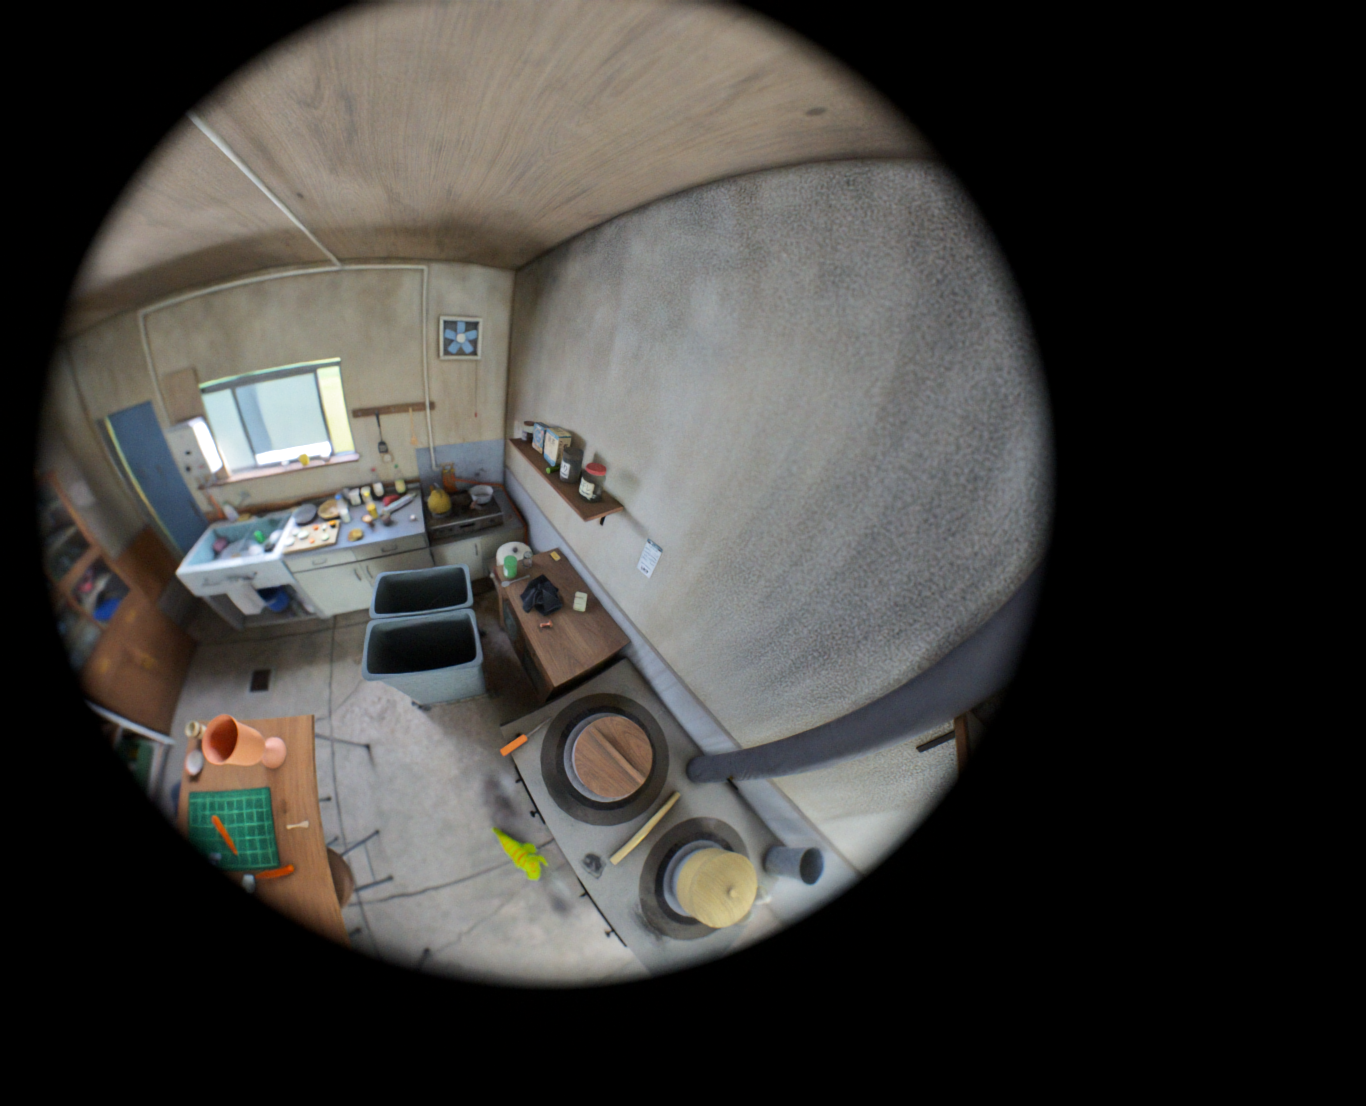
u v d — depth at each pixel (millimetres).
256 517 1203
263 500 1232
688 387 613
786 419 397
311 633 1245
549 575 1305
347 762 639
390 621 850
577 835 346
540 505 1664
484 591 1980
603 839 328
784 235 262
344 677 1076
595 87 142
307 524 1299
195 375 629
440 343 1424
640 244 600
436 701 1008
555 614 1090
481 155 353
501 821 577
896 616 177
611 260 727
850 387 261
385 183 399
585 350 985
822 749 176
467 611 974
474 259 1205
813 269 247
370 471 1646
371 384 1376
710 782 410
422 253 1040
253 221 297
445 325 1427
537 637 974
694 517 662
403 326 1301
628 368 799
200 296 463
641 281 649
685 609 708
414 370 1483
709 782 413
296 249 612
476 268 1315
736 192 294
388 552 1428
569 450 1027
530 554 1305
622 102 168
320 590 1263
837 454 307
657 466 767
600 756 567
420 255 1065
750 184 256
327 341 1093
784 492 422
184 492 838
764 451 456
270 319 821
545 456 1243
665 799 431
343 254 834
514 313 1570
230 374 795
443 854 368
